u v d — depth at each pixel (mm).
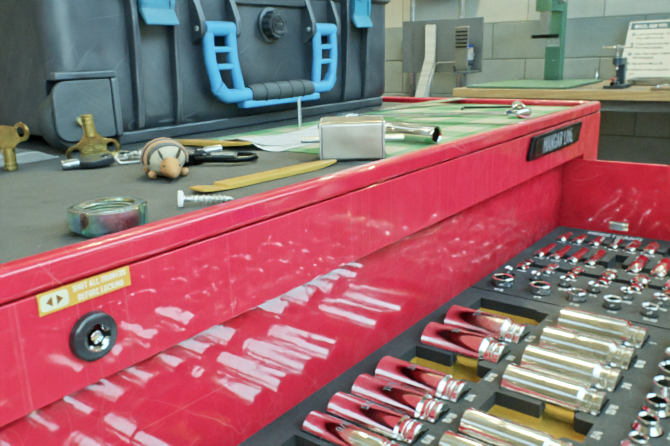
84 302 268
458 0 3641
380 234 447
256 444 385
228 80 704
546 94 2829
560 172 799
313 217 384
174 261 303
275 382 406
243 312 346
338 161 493
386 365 458
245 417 388
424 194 490
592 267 667
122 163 504
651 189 747
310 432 394
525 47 3614
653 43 3132
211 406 363
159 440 336
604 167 774
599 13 3342
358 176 415
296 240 374
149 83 623
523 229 723
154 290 296
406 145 557
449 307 577
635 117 3350
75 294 263
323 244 396
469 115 690
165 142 443
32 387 255
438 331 506
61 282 259
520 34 3615
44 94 567
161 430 336
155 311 299
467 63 3512
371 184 431
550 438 368
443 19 3679
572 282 628
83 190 415
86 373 274
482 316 527
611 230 786
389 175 445
